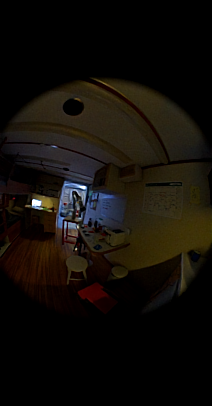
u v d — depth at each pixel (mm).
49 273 487
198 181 223
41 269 472
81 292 217
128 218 1039
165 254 417
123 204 1168
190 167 290
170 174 548
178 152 321
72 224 3076
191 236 232
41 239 1243
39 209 1528
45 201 2010
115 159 921
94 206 2100
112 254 1123
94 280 638
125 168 1001
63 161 1129
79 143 656
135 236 856
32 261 501
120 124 344
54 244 1310
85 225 1433
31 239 1016
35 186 1586
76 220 1597
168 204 563
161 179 662
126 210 1105
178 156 366
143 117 200
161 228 581
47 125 279
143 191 889
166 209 576
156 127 235
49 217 1674
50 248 1106
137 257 709
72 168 1455
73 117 279
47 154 833
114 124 356
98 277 717
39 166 1296
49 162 1138
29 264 399
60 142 603
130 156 766
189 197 337
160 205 651
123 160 857
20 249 522
